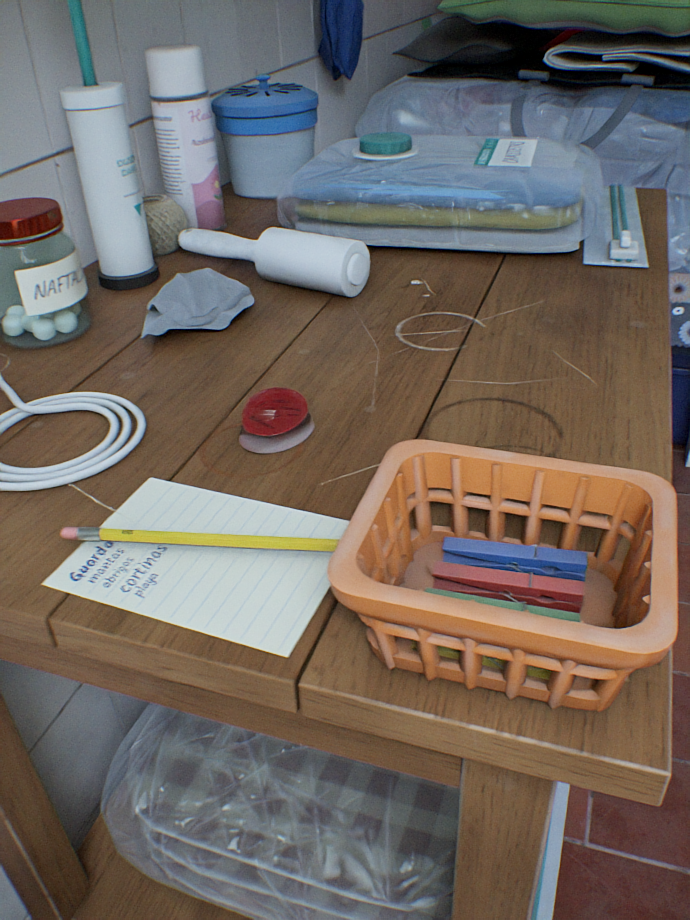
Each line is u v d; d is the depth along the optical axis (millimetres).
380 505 364
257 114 946
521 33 1616
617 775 314
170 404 573
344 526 443
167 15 947
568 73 1505
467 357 613
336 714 354
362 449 510
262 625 382
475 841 462
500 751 330
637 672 347
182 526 451
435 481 406
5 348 672
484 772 422
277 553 427
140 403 577
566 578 388
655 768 306
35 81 756
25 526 458
